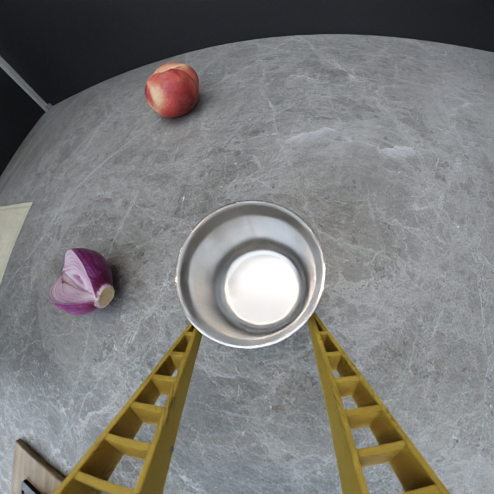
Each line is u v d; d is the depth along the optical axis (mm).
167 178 264
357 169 215
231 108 297
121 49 427
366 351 149
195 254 139
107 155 322
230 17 361
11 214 348
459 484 84
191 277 135
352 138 232
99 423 160
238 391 157
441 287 152
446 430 106
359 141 229
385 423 59
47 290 240
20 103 487
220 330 120
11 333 227
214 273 176
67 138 406
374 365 143
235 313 174
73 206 292
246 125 274
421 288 157
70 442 154
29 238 295
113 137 342
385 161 212
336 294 172
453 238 164
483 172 180
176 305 197
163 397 164
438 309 146
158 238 230
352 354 151
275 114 273
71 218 282
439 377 125
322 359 93
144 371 176
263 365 162
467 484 82
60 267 249
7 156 485
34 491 121
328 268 182
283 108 275
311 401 143
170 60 448
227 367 167
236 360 168
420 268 163
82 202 289
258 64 345
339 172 217
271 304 171
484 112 211
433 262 162
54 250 265
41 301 235
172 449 64
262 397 152
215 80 346
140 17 354
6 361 209
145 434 151
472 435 97
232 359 169
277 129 260
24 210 335
